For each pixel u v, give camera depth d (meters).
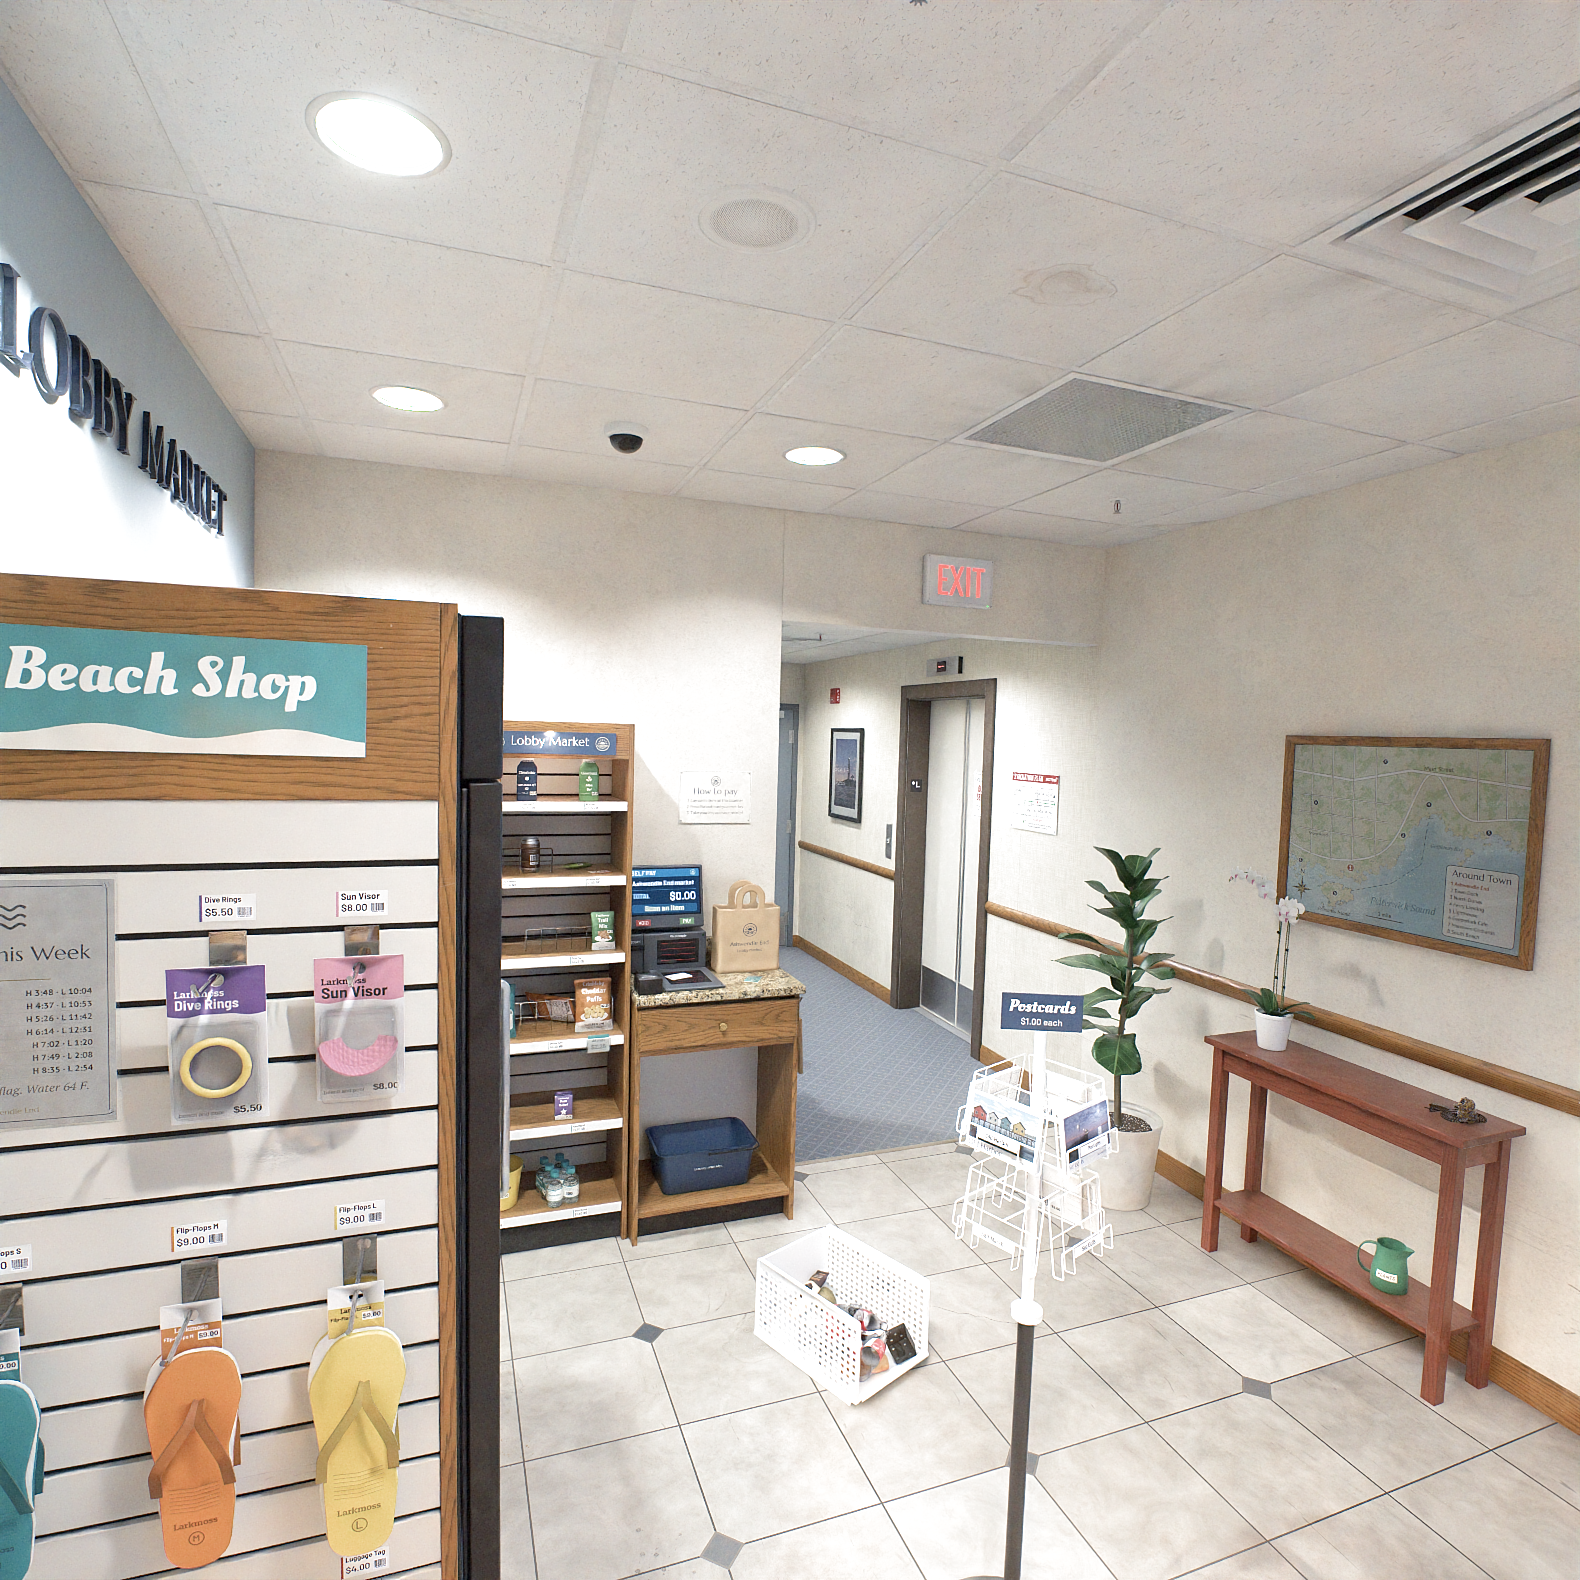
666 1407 2.466
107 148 1.424
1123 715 4.149
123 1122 1.003
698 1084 3.718
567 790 3.451
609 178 1.488
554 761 3.427
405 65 1.235
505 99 1.301
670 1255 3.197
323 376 2.377
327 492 3.119
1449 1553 2.045
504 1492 2.166
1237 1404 2.524
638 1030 3.188
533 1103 3.372
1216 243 1.627
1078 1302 2.984
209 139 1.400
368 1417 1.027
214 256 1.762
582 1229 3.262
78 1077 0.984
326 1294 1.089
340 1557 1.113
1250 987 3.466
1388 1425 2.447
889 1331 2.703
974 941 5.614
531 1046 3.130
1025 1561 2.017
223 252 1.757
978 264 1.730
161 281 1.866
